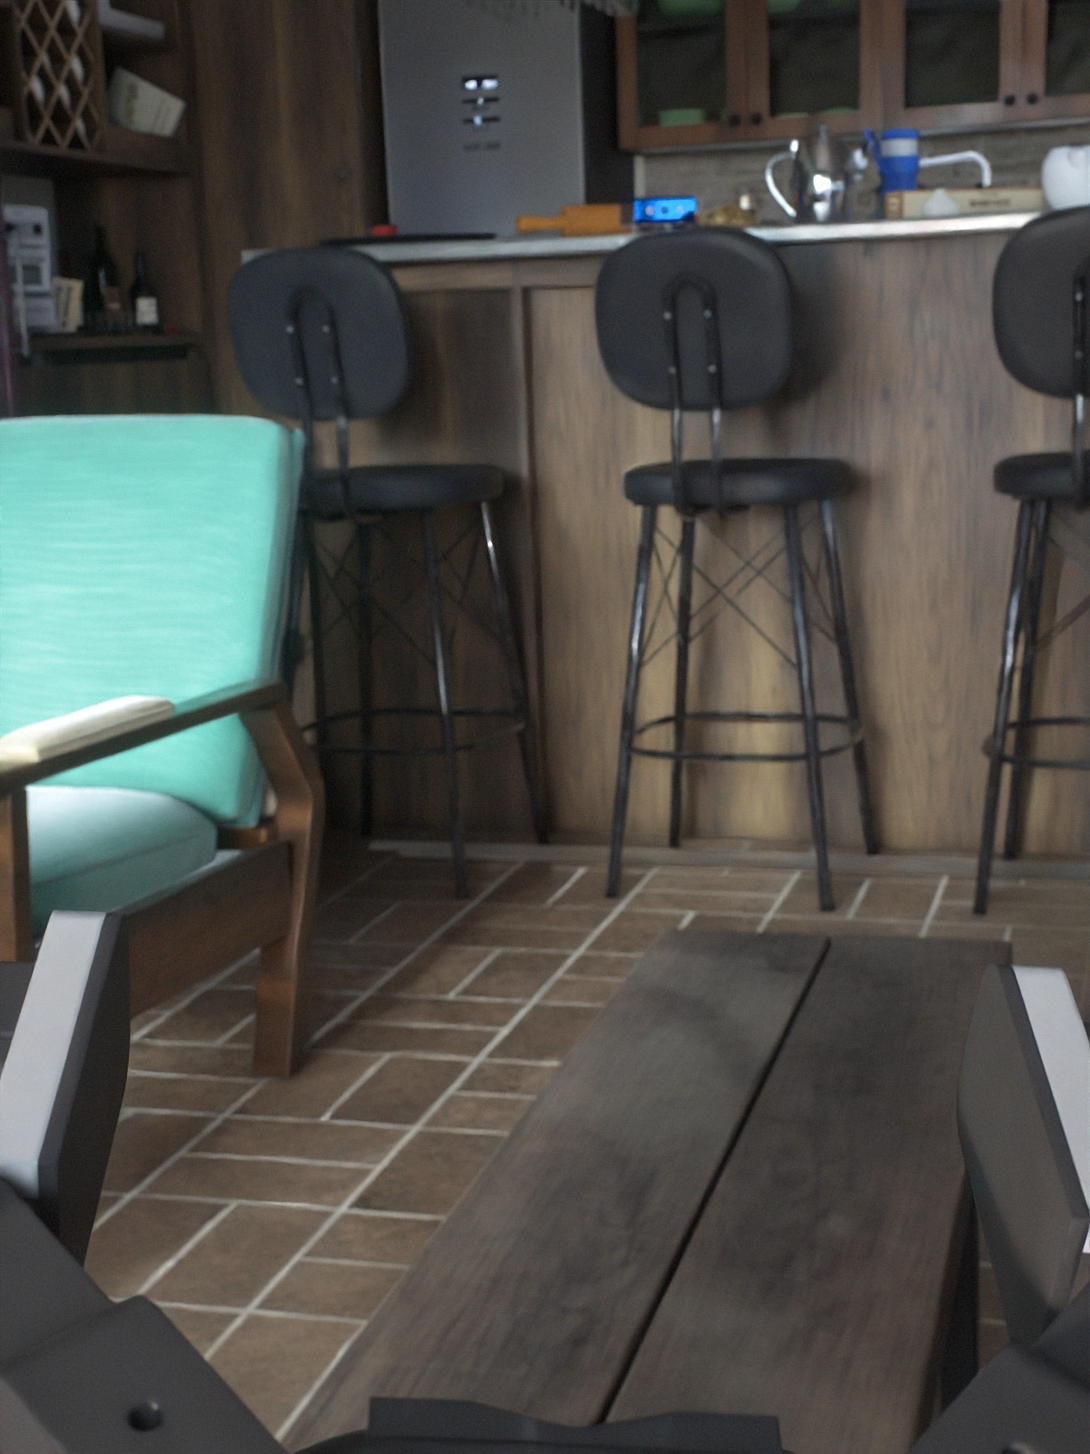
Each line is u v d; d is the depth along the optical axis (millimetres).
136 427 3101
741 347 3583
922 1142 1515
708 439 4199
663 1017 1803
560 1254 1355
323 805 3070
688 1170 1480
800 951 1975
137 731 2627
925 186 6618
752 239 3510
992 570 4051
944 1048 1704
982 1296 2300
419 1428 165
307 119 6436
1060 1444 160
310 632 4094
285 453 3054
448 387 4320
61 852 2607
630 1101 1613
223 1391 158
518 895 3956
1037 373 3479
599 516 4286
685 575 4095
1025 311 3446
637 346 3640
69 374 5820
